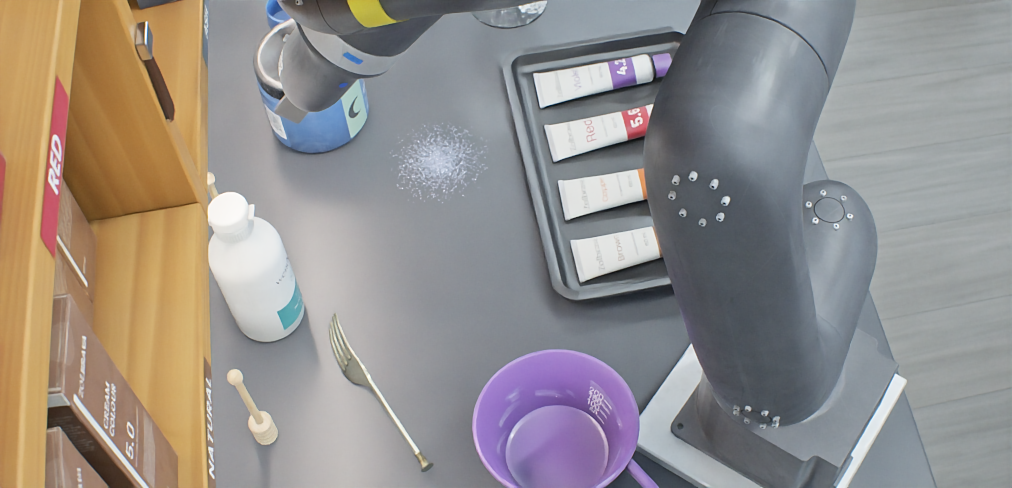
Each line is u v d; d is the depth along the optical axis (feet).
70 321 1.462
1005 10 8.129
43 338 1.233
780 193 1.818
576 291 3.401
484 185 3.717
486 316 3.455
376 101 3.935
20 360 1.173
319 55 2.452
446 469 3.194
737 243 1.877
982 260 6.969
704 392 3.029
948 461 6.261
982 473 6.204
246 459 3.236
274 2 4.112
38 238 1.267
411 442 3.213
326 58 2.454
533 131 3.807
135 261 2.112
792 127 1.811
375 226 3.653
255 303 3.257
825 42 1.901
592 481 3.137
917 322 6.761
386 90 3.959
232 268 3.144
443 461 3.207
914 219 7.164
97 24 1.780
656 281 3.405
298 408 3.318
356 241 3.625
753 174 1.788
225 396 3.350
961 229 7.103
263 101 3.725
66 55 1.463
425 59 4.028
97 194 2.115
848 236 2.392
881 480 3.097
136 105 1.944
